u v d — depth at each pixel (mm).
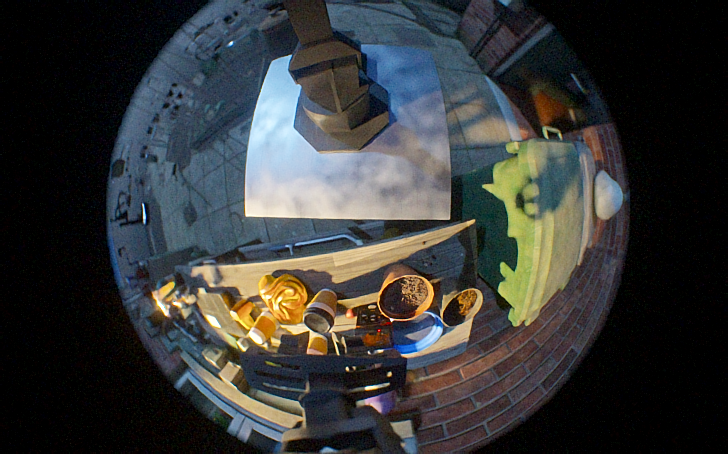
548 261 217
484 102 1103
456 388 243
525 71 673
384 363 98
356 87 219
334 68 164
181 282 356
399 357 103
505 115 1095
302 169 315
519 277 308
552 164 193
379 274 353
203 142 1126
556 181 195
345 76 185
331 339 374
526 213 263
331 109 226
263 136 309
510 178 317
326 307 275
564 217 199
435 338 342
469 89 1089
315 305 270
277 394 58
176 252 882
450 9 891
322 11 69
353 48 135
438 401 217
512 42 401
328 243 911
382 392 84
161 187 1191
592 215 195
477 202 521
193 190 1192
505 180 340
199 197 1198
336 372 86
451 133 1138
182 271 374
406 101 301
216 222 1218
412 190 317
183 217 1224
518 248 318
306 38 104
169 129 965
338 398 51
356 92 223
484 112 1109
